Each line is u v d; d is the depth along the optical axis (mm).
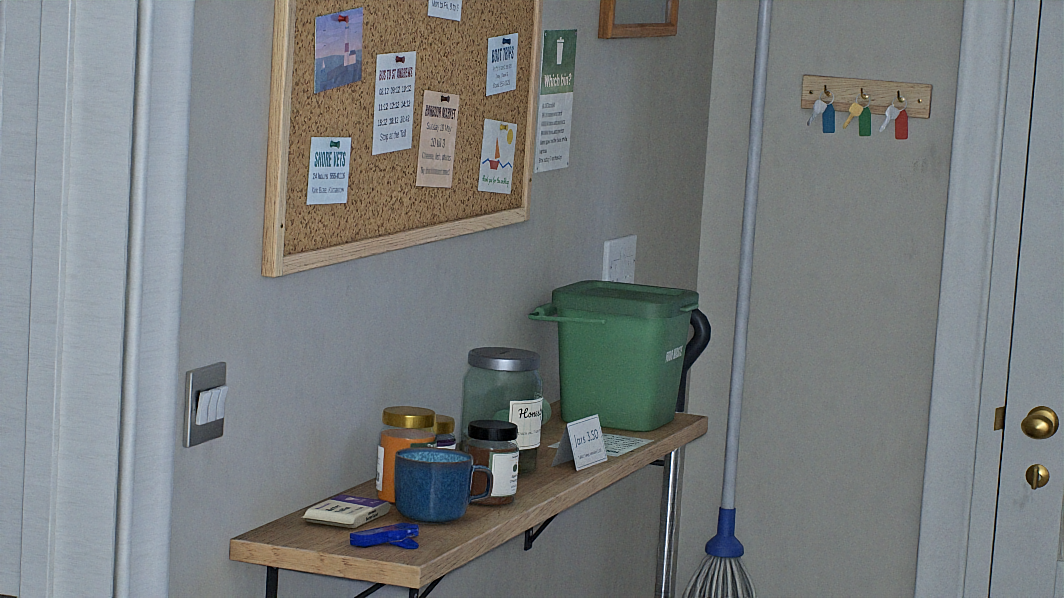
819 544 4767
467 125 3599
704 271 4787
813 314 4727
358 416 3378
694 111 4663
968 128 4576
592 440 3630
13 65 2767
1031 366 4604
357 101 3240
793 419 4760
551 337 4060
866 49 4644
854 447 4726
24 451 2811
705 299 4792
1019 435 4624
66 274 2771
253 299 3049
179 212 2801
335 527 3143
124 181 2736
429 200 3497
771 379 4766
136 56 2723
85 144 2747
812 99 4670
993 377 4628
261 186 3038
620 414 3889
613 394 3887
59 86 2736
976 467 4655
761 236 4744
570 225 4090
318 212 3166
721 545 4751
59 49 2731
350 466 3370
